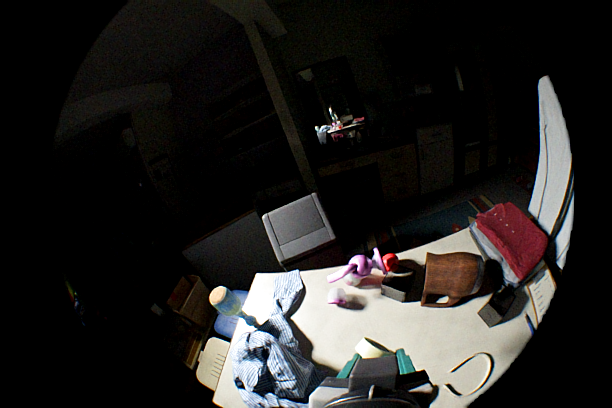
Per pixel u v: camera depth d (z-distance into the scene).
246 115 1.957
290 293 0.538
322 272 0.590
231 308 0.377
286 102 1.307
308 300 0.496
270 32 1.267
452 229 1.191
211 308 0.795
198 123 2.048
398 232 1.503
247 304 0.533
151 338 0.769
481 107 1.014
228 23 1.185
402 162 1.597
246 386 0.173
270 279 0.631
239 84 1.618
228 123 2.023
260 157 2.226
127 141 1.252
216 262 1.178
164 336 0.515
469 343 0.139
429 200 1.683
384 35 1.272
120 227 2.561
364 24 1.237
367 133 1.812
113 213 2.381
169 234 2.109
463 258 0.273
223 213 1.359
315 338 0.361
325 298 0.484
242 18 0.817
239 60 1.598
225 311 0.365
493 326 0.120
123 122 1.258
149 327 0.928
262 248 1.319
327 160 1.719
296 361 0.249
